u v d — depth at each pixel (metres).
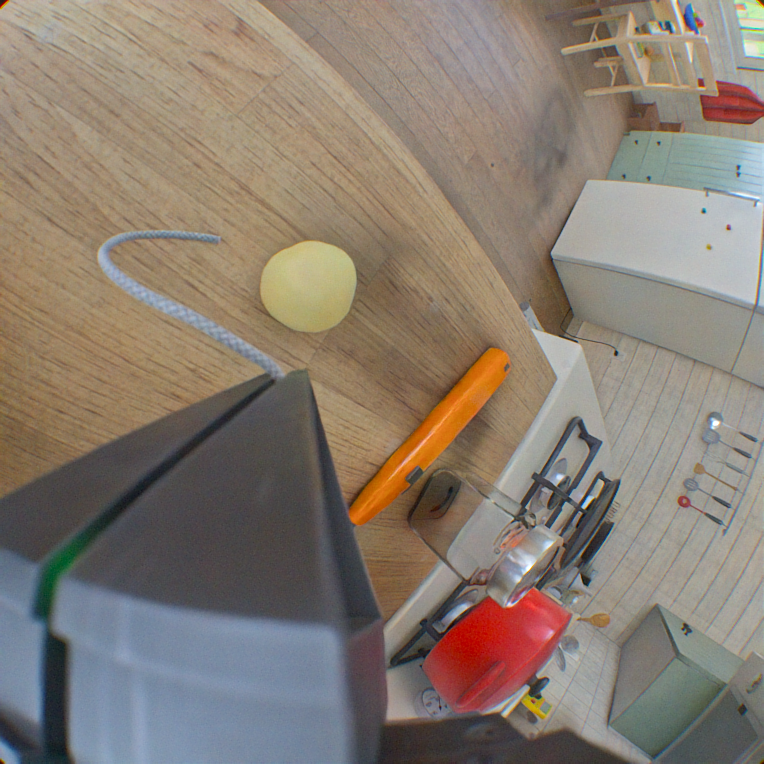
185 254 0.126
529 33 1.107
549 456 0.442
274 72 0.110
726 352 1.234
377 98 0.932
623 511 1.543
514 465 0.381
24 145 0.063
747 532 0.986
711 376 1.435
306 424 0.054
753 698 0.211
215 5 0.078
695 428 1.419
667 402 1.594
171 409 0.146
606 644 1.153
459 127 1.154
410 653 0.480
